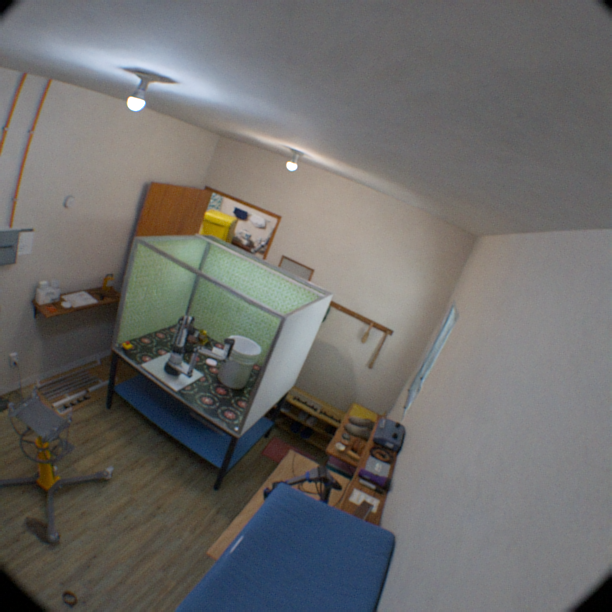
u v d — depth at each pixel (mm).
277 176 3905
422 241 3525
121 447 2757
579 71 221
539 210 887
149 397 3240
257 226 8617
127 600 1461
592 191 493
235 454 3028
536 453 570
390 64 449
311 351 4047
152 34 596
